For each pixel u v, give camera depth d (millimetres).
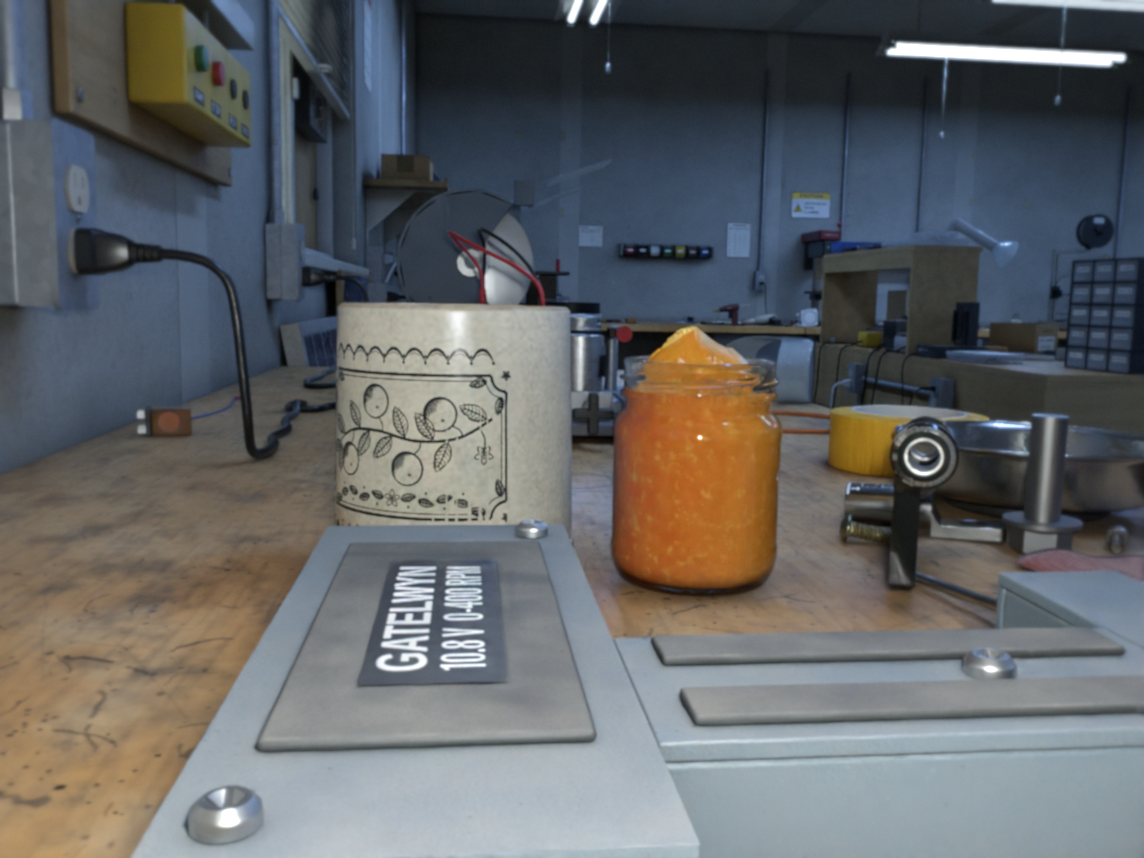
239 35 1102
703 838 136
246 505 551
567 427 433
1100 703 146
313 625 172
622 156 5936
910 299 3472
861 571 441
